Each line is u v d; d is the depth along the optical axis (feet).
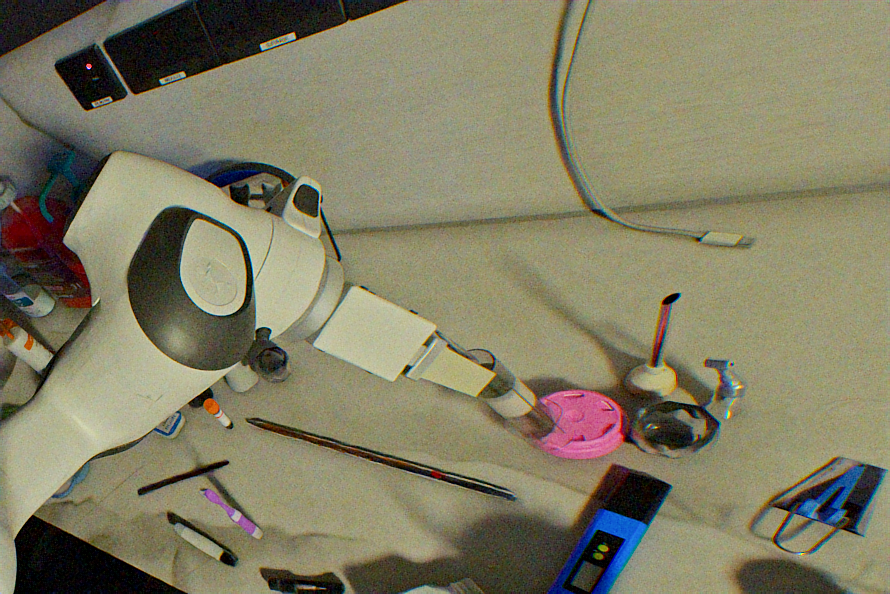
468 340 2.173
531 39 1.712
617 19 1.594
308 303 1.252
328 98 2.163
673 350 1.795
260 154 2.571
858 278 1.641
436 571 1.892
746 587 1.493
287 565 2.204
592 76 1.734
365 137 2.244
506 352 2.072
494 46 1.767
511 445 1.928
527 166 2.064
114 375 1.118
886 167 1.655
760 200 1.848
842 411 1.541
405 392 2.229
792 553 1.448
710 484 1.613
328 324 1.296
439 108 2.009
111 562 6.399
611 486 1.728
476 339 2.157
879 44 1.438
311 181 1.373
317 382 2.489
